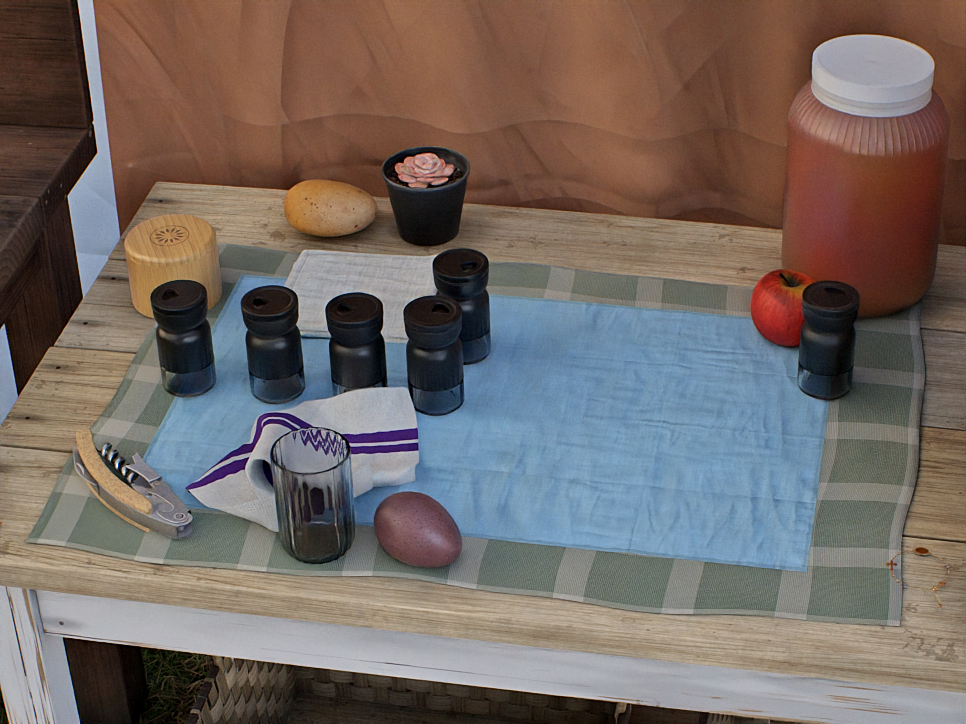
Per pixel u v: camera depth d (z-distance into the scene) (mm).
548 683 1889
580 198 2355
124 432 2006
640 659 1852
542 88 2281
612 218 2282
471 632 1813
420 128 2323
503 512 1900
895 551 1847
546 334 2112
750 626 1781
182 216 2167
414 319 1957
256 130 2337
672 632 1778
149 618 1933
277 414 1971
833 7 2131
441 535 1812
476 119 2281
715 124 2269
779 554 1847
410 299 2157
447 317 1958
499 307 2151
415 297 2158
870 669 1755
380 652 1904
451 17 2215
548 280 2187
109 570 1855
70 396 2056
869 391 2029
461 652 1886
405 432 1987
